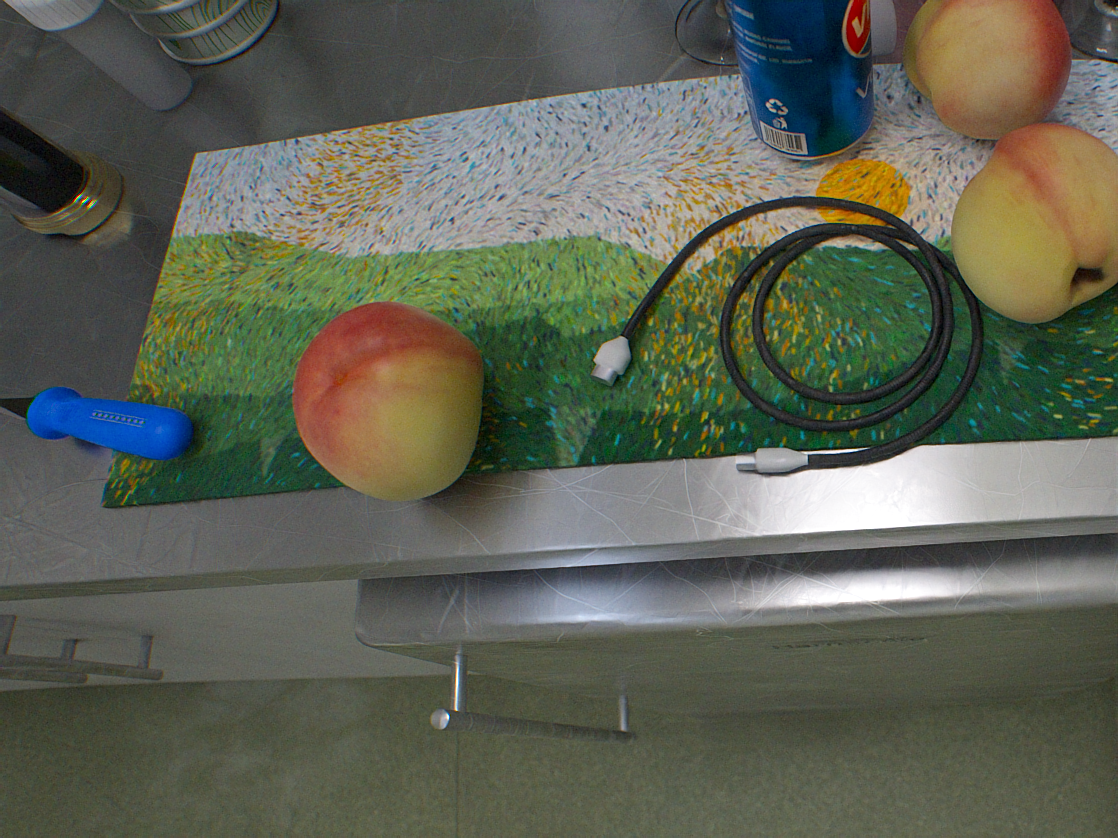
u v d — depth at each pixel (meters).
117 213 0.399
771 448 0.349
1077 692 1.226
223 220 0.393
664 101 0.409
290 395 0.363
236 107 0.420
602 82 0.417
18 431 0.362
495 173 0.397
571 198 0.392
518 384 0.363
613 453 0.354
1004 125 0.362
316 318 0.375
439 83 0.421
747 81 0.349
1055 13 0.337
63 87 0.426
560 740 1.202
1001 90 0.343
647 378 0.364
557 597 0.405
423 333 0.299
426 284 0.379
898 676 0.688
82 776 1.170
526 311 0.374
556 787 1.183
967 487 0.353
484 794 1.178
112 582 0.345
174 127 0.416
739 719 1.214
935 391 0.362
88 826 1.149
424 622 0.401
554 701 1.218
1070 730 1.211
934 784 1.190
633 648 0.447
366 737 1.197
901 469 0.355
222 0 0.409
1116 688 1.222
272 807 1.163
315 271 0.382
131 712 1.200
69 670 0.610
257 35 0.432
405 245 0.386
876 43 0.424
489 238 0.386
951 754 1.202
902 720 1.215
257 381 0.365
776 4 0.294
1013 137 0.311
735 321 0.371
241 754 1.185
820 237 0.379
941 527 0.350
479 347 0.369
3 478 0.355
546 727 0.546
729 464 0.356
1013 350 0.368
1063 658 0.641
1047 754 1.202
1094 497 0.352
